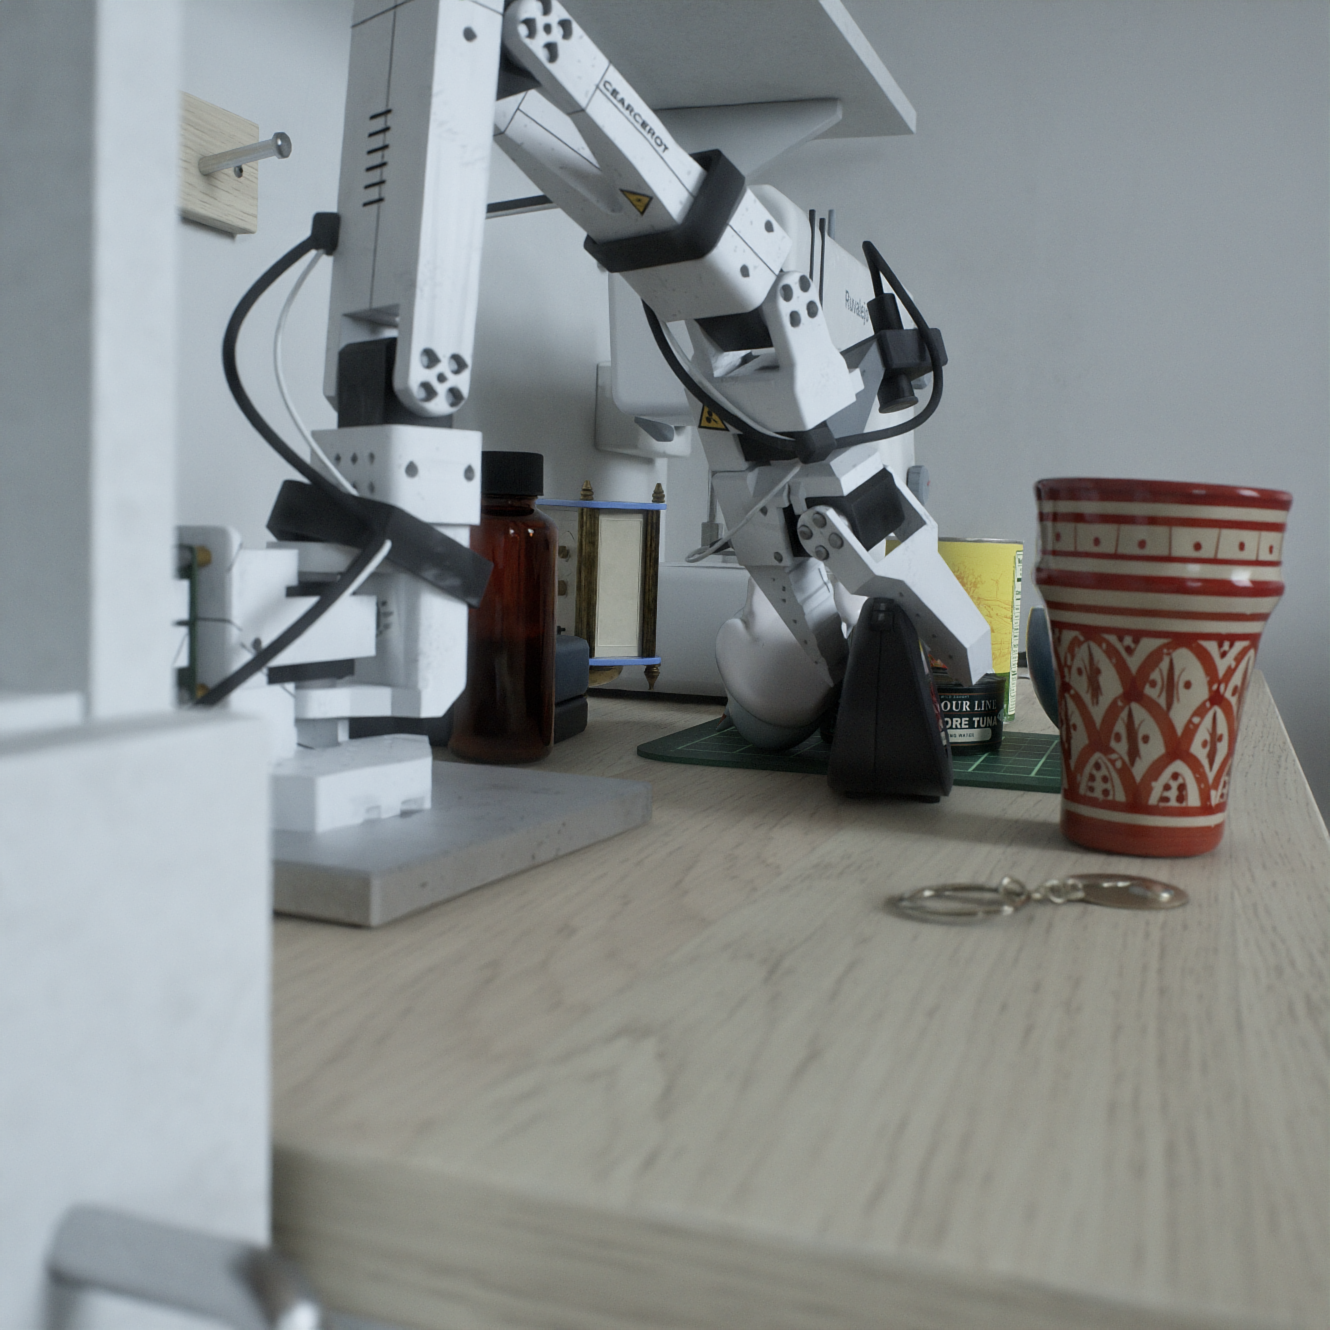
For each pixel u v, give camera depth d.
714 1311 0.213
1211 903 0.415
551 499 0.781
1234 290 1.336
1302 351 1.320
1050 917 0.395
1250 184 1.325
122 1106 0.195
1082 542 0.467
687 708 0.860
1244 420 1.340
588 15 1.068
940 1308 0.202
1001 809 0.557
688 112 1.290
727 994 0.319
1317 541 1.326
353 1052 0.276
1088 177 1.371
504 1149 0.234
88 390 0.211
